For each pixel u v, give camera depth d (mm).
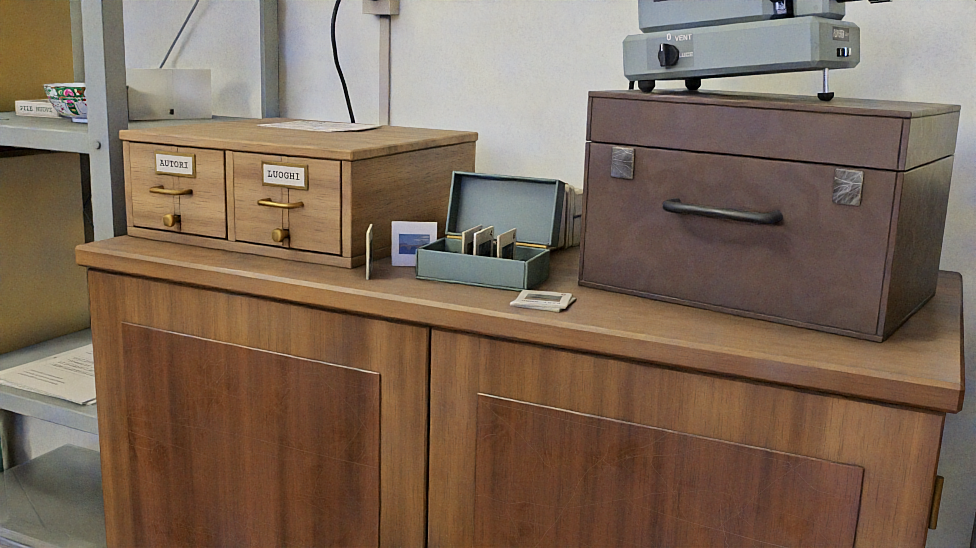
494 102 1370
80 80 1705
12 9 1499
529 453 918
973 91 1107
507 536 947
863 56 1151
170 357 1097
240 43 1539
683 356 827
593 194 981
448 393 947
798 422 804
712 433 838
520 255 1043
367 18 1431
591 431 885
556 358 889
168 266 1064
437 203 1211
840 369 774
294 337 1017
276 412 1044
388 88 1433
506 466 932
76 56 1699
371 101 1456
